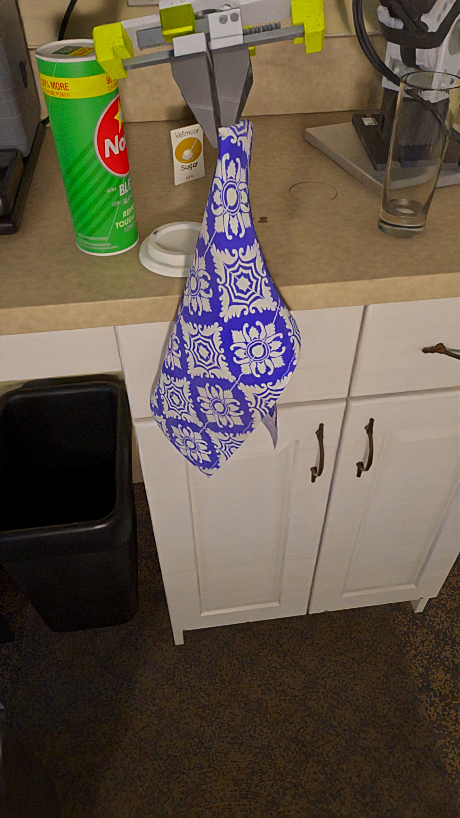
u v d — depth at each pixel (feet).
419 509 3.011
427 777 3.389
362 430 2.490
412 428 2.560
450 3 2.002
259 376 1.663
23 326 1.769
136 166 2.466
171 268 1.820
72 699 3.711
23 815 2.465
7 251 1.960
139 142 2.663
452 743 3.516
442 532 3.210
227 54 1.285
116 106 1.669
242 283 1.503
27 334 1.966
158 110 2.825
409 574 3.529
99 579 3.505
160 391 1.937
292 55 2.733
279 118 2.881
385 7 2.074
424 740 3.529
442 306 2.060
